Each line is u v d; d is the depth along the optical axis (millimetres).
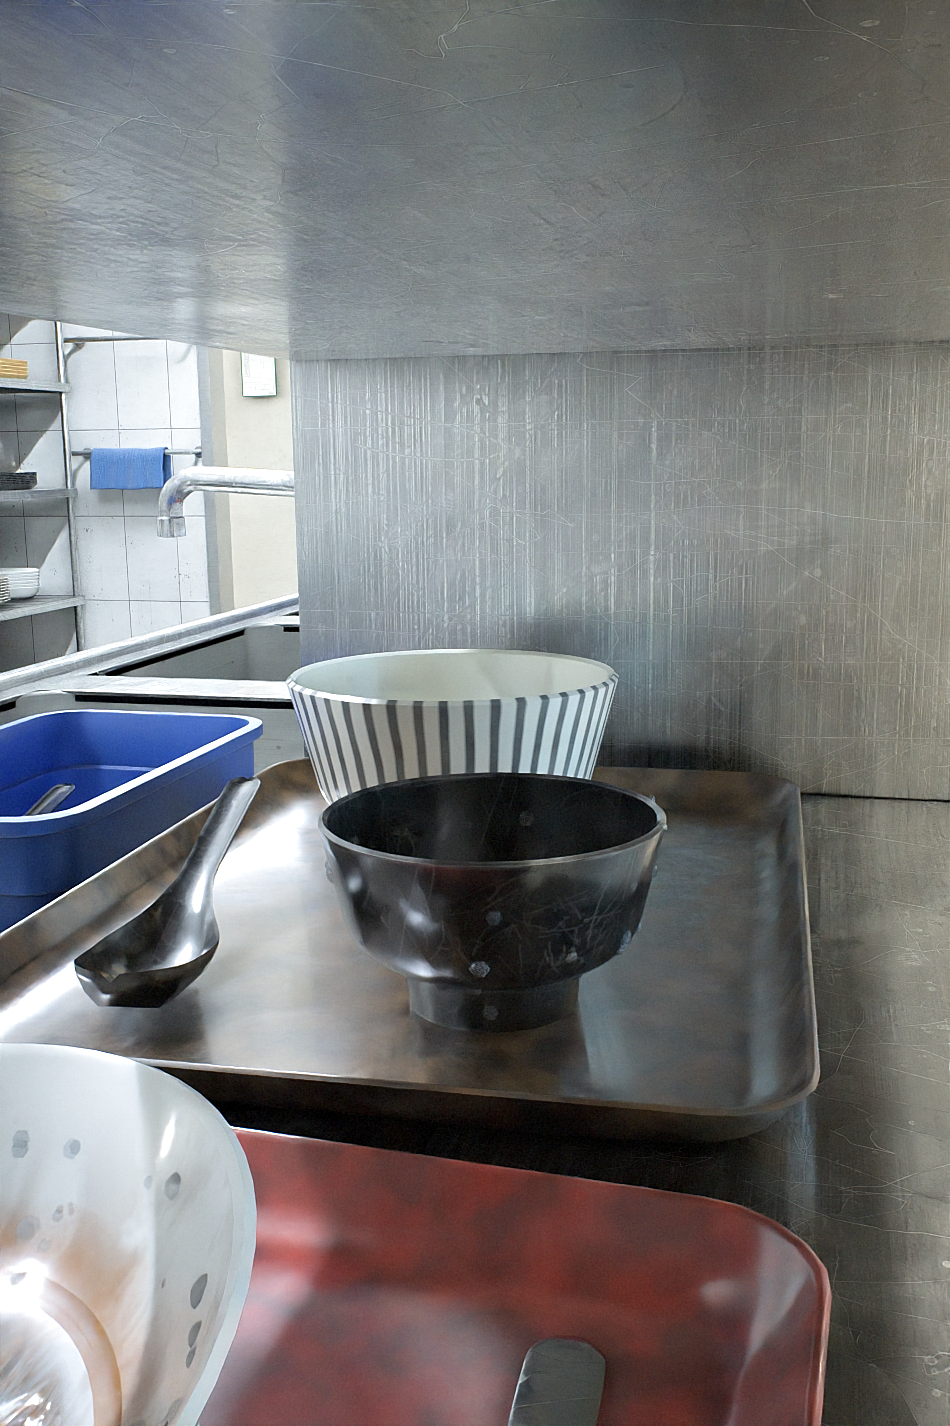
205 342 646
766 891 573
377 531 786
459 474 768
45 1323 280
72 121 220
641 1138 367
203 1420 266
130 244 347
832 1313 302
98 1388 258
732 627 747
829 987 484
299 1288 308
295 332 600
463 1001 442
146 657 1737
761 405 721
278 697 1432
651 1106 357
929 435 703
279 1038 440
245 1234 243
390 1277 312
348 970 498
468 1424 264
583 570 761
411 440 771
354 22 171
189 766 735
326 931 539
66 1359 268
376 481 781
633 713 770
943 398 698
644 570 753
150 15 168
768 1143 376
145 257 370
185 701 1458
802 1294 282
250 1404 270
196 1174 279
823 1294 276
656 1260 308
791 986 451
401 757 569
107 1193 298
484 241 349
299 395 783
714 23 173
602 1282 306
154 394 4656
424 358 761
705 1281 301
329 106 212
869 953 516
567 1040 436
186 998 474
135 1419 245
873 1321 299
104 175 262
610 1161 367
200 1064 384
